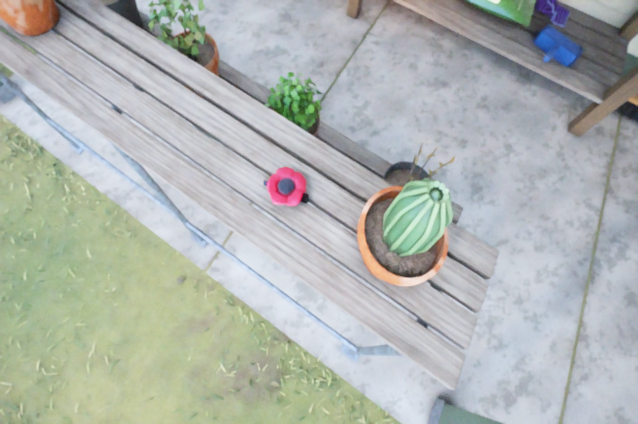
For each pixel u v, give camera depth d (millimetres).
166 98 690
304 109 883
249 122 678
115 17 771
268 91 1117
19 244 1329
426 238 391
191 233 1284
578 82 1535
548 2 1642
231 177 627
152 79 707
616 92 1439
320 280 560
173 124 666
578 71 1566
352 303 548
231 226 589
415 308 551
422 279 458
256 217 598
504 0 1587
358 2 1844
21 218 1377
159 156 636
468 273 578
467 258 589
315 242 586
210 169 631
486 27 1647
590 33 1669
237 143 656
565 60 1555
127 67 716
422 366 518
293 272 564
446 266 581
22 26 707
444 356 524
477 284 572
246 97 701
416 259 494
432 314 548
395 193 521
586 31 1673
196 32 871
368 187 633
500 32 1639
